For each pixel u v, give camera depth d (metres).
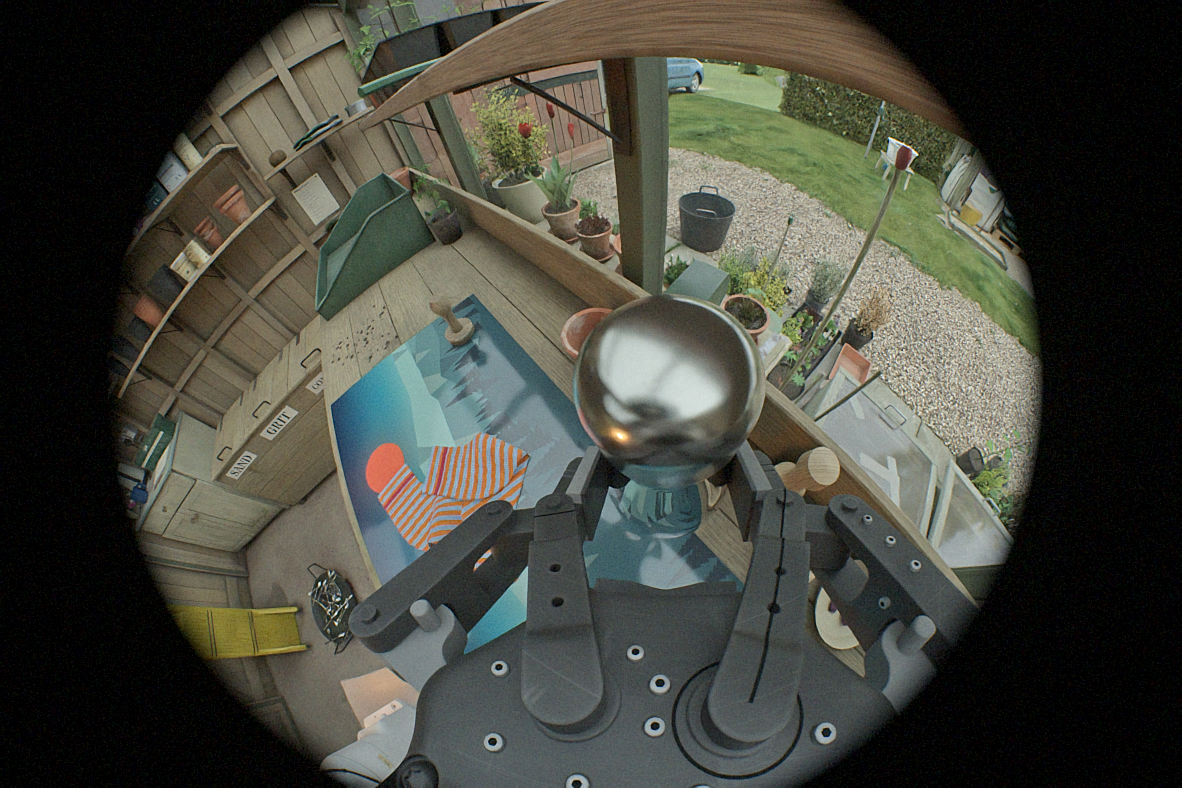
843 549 0.053
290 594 1.030
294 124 0.621
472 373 0.474
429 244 0.745
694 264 0.175
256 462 0.959
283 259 0.939
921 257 1.503
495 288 0.581
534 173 0.928
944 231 1.666
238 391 1.085
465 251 0.682
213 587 0.779
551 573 0.054
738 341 0.051
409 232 0.683
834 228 1.839
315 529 1.239
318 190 0.885
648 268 0.404
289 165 0.722
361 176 0.983
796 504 0.063
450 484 0.379
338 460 0.433
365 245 0.623
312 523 1.260
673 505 0.095
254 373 1.123
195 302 0.698
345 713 0.671
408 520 0.359
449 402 0.453
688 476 0.056
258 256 0.852
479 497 0.358
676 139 3.110
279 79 0.446
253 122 0.490
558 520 0.078
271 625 0.780
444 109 0.552
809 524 0.060
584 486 0.095
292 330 1.187
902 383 1.095
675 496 0.090
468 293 0.587
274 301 1.030
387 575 0.322
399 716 0.291
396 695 0.342
